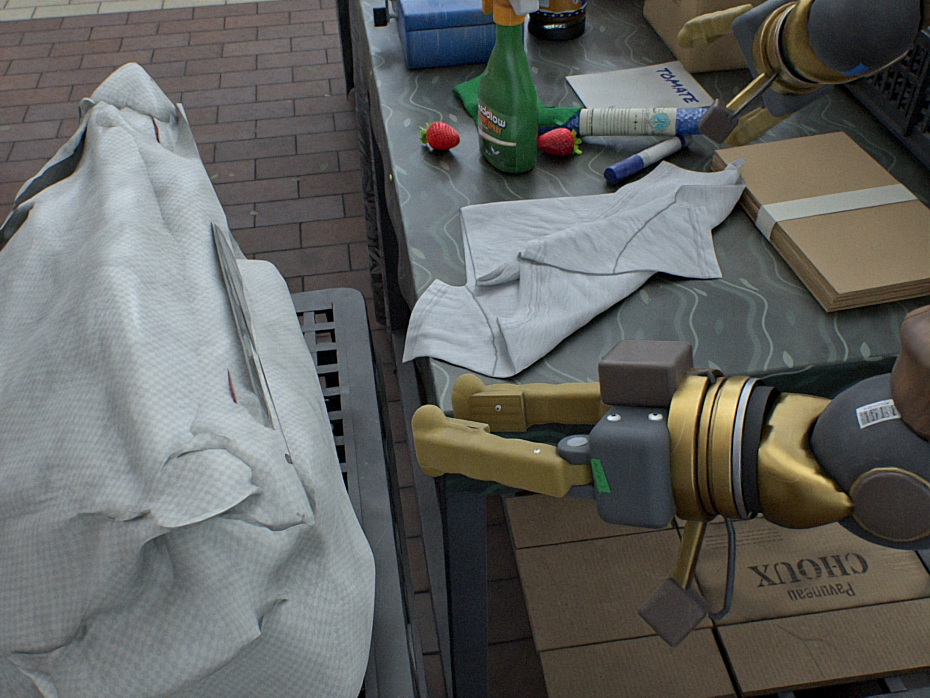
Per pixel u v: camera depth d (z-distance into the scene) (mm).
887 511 358
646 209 952
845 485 367
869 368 819
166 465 467
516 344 813
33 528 515
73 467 506
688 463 394
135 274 569
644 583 1523
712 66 1220
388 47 1303
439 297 883
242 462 471
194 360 537
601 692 1386
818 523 377
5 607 527
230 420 499
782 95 742
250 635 512
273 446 489
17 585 521
